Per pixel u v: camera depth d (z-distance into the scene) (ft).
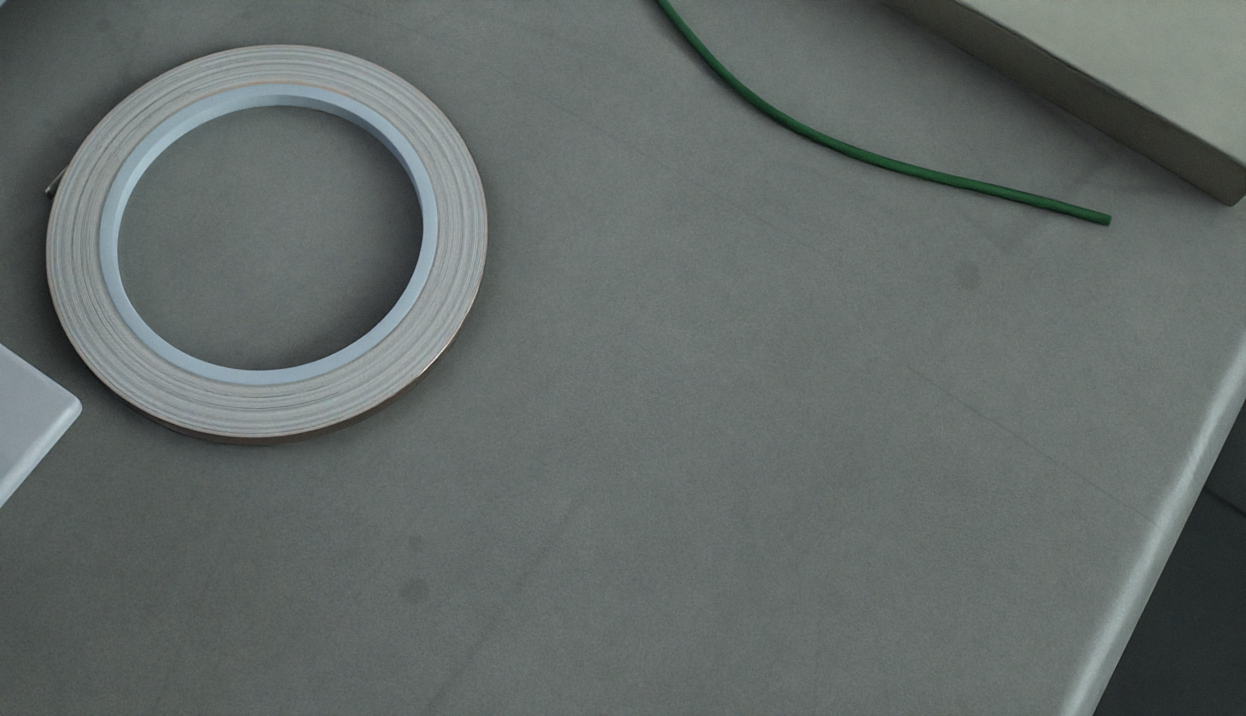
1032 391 1.132
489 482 1.072
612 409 1.107
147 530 1.041
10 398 0.892
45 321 1.122
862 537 1.064
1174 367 1.149
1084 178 1.239
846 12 1.320
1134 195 1.232
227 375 1.086
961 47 1.302
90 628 1.003
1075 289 1.182
